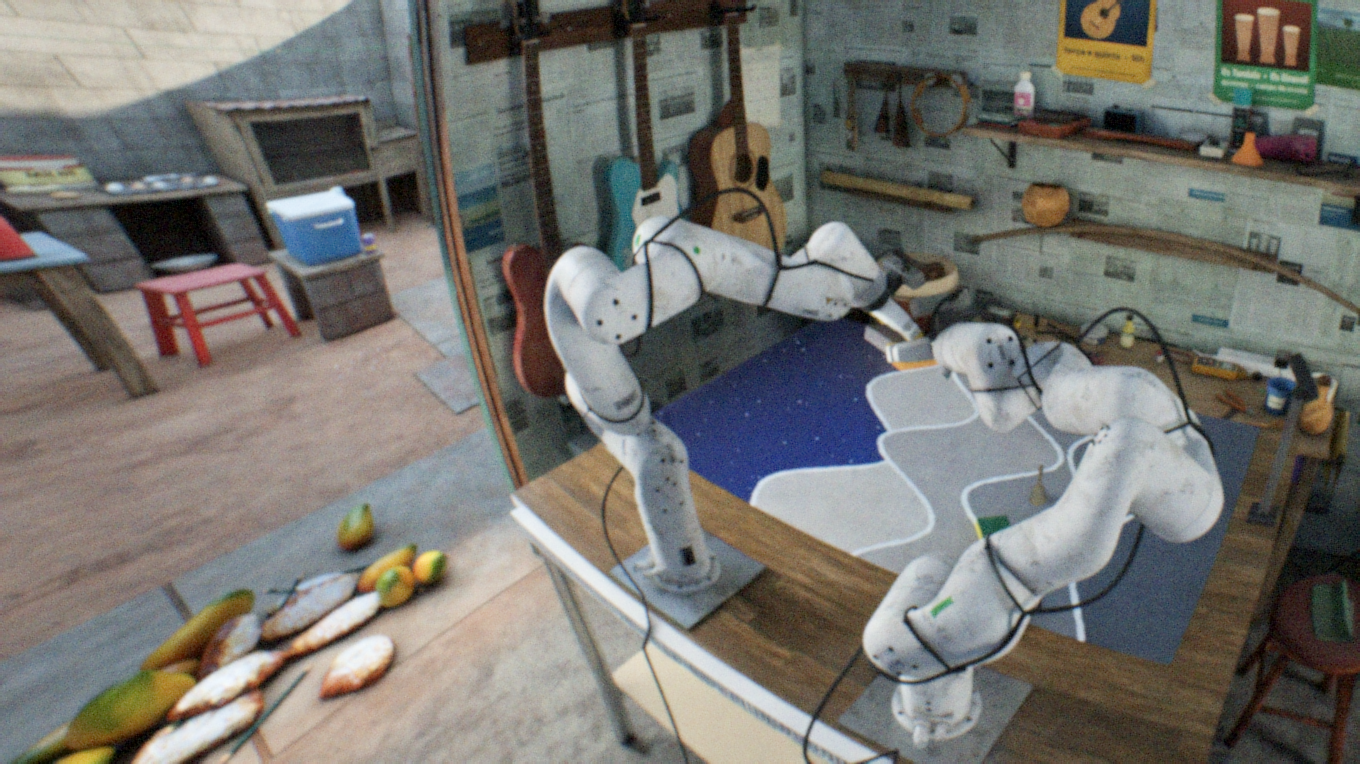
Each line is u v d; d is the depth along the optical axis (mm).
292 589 1741
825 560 1156
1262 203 2052
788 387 1712
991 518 1259
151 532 2074
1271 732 1508
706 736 1292
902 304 2351
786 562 1140
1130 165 2221
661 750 1427
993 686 889
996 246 2512
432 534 2008
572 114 1834
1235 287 2154
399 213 5376
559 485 1236
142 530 2086
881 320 1322
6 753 1587
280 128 4485
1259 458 1450
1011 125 2173
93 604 1876
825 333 1991
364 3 4833
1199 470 689
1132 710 839
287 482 2223
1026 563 664
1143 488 648
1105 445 657
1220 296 2183
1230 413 1887
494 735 1440
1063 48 2225
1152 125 2156
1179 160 1892
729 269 970
